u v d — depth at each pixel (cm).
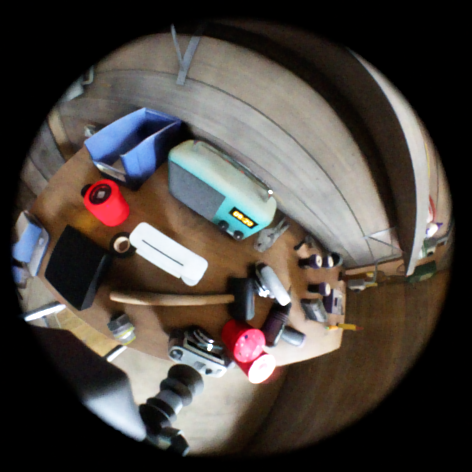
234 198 21.1
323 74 8.1
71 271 11.8
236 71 13.8
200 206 26.8
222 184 20.1
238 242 35.8
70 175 16.0
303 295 42.3
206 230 32.2
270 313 33.3
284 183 39.4
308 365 97.5
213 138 32.3
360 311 85.8
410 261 17.3
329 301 43.5
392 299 57.6
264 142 29.4
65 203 14.9
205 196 23.1
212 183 20.0
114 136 18.3
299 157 29.5
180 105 23.5
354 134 16.7
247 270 34.3
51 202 11.9
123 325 14.6
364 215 34.4
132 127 21.9
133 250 21.3
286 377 106.6
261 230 39.3
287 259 43.5
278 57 8.5
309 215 47.8
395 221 26.8
